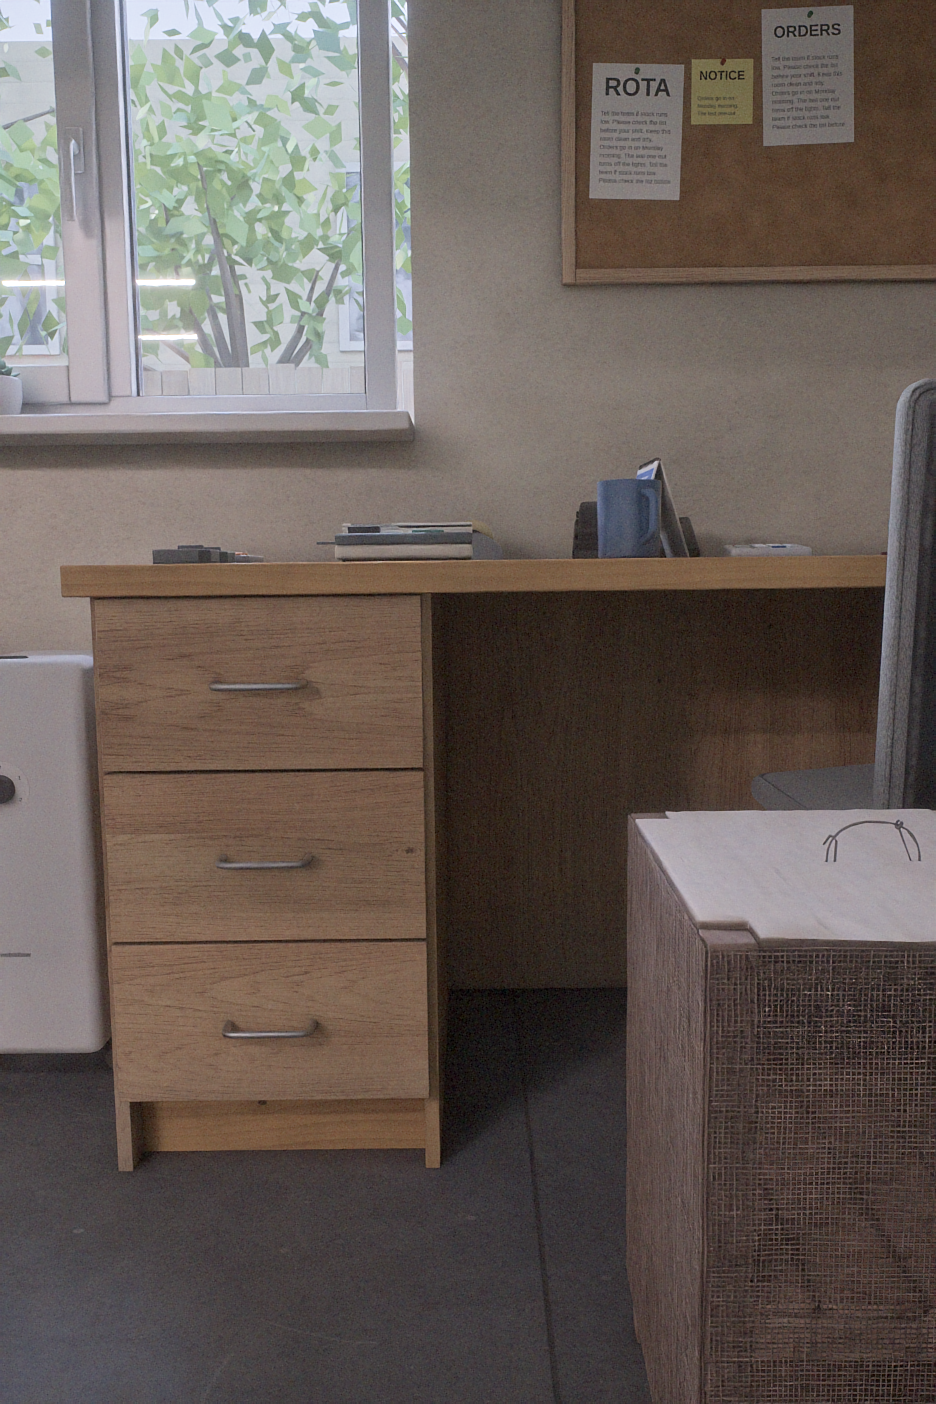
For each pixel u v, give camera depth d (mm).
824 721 2005
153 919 1385
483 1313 1157
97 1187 1406
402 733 1359
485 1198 1370
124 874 1379
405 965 1392
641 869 979
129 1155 1440
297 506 2001
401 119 8412
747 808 2023
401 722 1358
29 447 1990
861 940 693
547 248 1951
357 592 1321
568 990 2049
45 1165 1460
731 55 1901
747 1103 703
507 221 1946
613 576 1318
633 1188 1062
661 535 1676
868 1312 723
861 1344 720
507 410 1982
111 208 1947
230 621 1344
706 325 1966
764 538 2008
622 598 1980
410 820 1371
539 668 1994
